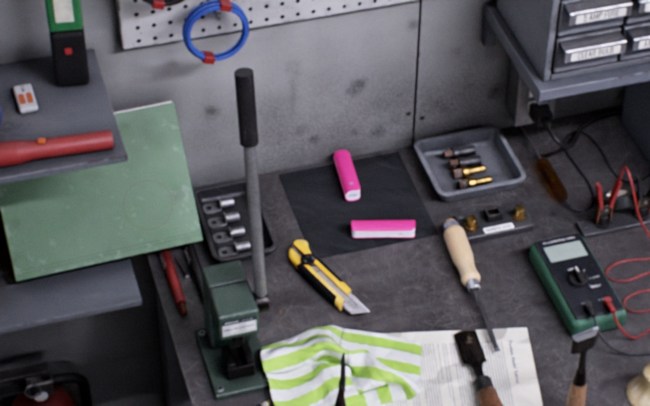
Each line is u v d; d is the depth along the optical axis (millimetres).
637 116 2852
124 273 2606
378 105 2795
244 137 2245
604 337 2547
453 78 2807
